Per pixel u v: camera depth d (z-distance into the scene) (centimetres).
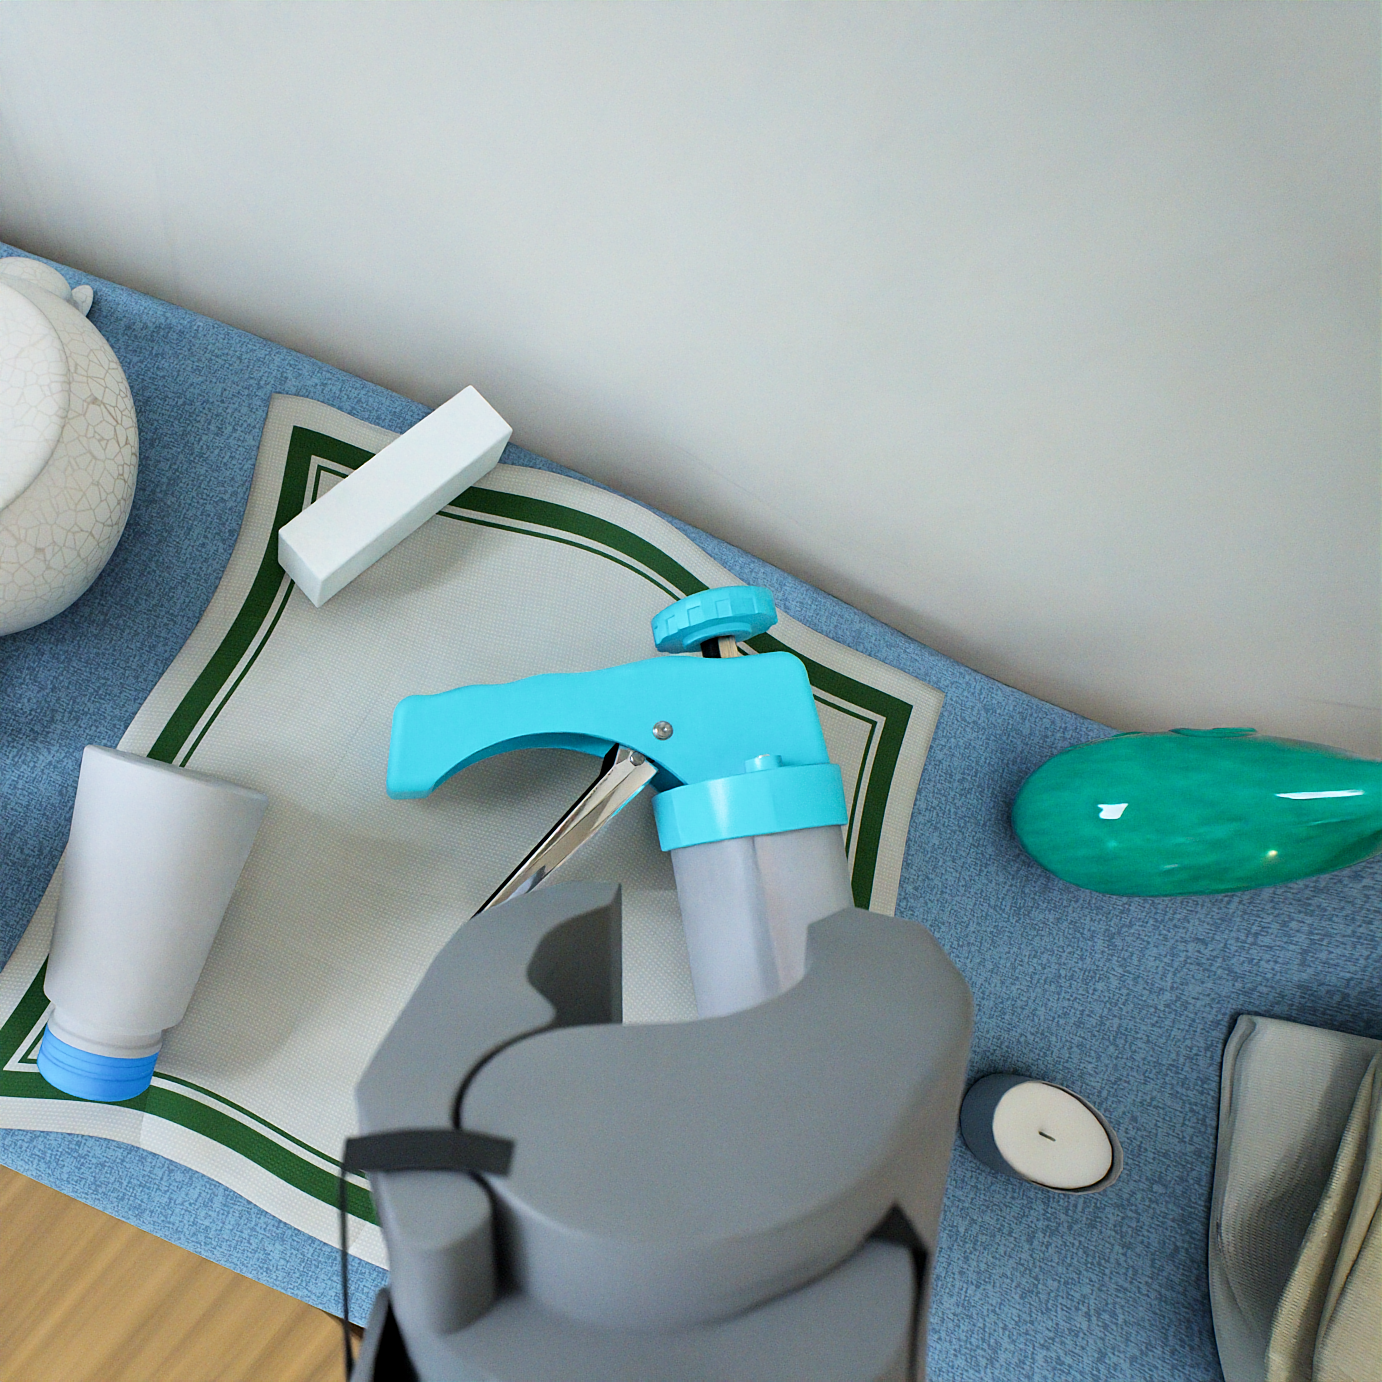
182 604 32.1
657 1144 9.8
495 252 29.3
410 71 24.6
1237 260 23.8
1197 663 34.7
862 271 24.6
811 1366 8.1
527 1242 9.3
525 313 31.5
